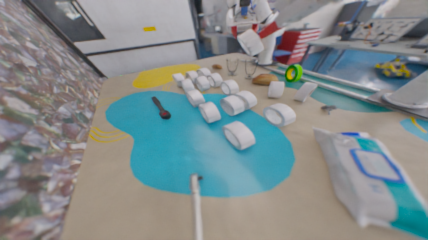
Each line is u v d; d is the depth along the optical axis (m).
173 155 0.415
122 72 1.537
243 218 0.277
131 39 1.340
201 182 0.343
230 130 0.369
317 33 2.625
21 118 0.329
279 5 2.429
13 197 0.242
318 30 2.542
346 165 0.297
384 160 0.291
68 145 0.408
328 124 0.480
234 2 0.710
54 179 0.320
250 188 0.323
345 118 0.500
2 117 0.295
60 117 0.440
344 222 0.262
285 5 2.346
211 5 4.070
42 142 0.343
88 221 0.290
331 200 0.293
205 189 0.328
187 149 0.431
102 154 0.436
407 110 0.483
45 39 0.612
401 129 0.440
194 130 0.500
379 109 0.529
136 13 1.216
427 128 0.437
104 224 0.284
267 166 0.366
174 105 0.652
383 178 0.262
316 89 0.688
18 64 0.408
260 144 0.428
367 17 3.191
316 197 0.299
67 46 0.773
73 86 0.605
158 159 0.407
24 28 0.524
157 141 0.467
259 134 0.463
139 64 1.558
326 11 2.860
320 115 0.523
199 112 0.591
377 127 0.454
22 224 0.234
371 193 0.247
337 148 0.335
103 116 0.614
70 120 0.473
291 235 0.252
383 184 0.257
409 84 0.480
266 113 0.504
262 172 0.353
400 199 0.238
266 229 0.261
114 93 0.806
